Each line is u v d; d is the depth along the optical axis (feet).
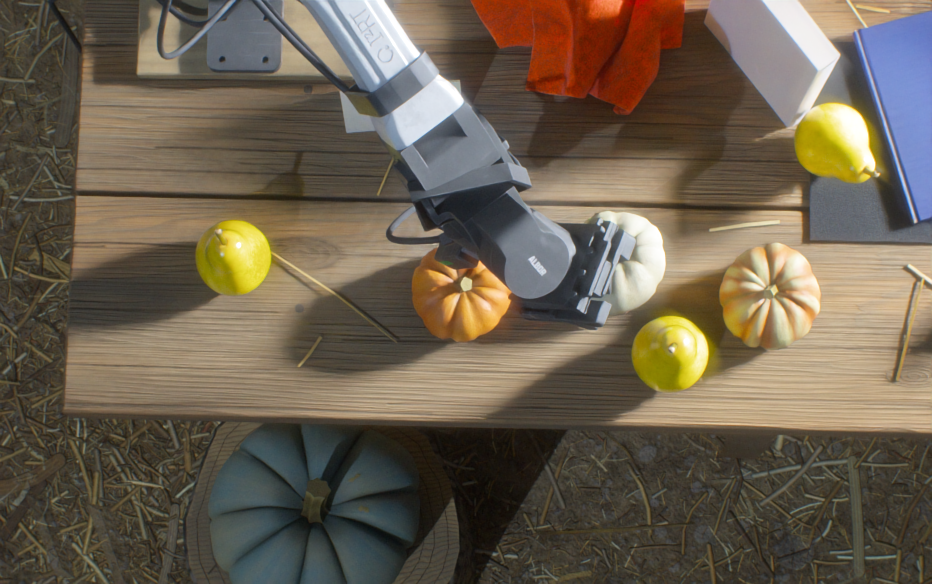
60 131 9.613
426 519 7.759
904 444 9.284
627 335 6.409
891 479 9.257
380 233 6.480
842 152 6.243
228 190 6.515
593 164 6.507
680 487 9.269
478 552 9.234
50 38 9.694
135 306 6.453
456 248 5.881
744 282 6.251
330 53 6.531
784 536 9.221
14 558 9.267
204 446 9.341
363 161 6.522
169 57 5.989
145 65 6.536
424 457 7.799
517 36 6.521
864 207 6.453
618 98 6.391
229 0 6.246
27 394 9.398
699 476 9.276
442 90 5.359
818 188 6.466
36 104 9.638
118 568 9.239
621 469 9.288
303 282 6.457
